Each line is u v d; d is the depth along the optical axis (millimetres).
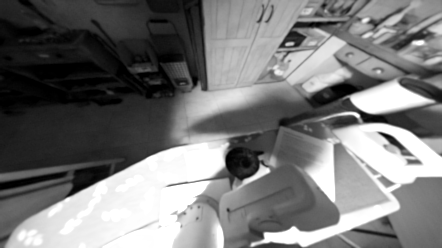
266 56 1129
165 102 1495
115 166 1027
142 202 273
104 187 286
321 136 401
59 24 864
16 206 420
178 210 258
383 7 1110
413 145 279
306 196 118
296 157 351
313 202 110
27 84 1119
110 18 886
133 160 1063
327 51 1240
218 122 1352
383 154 325
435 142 310
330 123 872
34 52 774
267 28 837
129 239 237
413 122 1117
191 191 280
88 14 839
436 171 258
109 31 970
